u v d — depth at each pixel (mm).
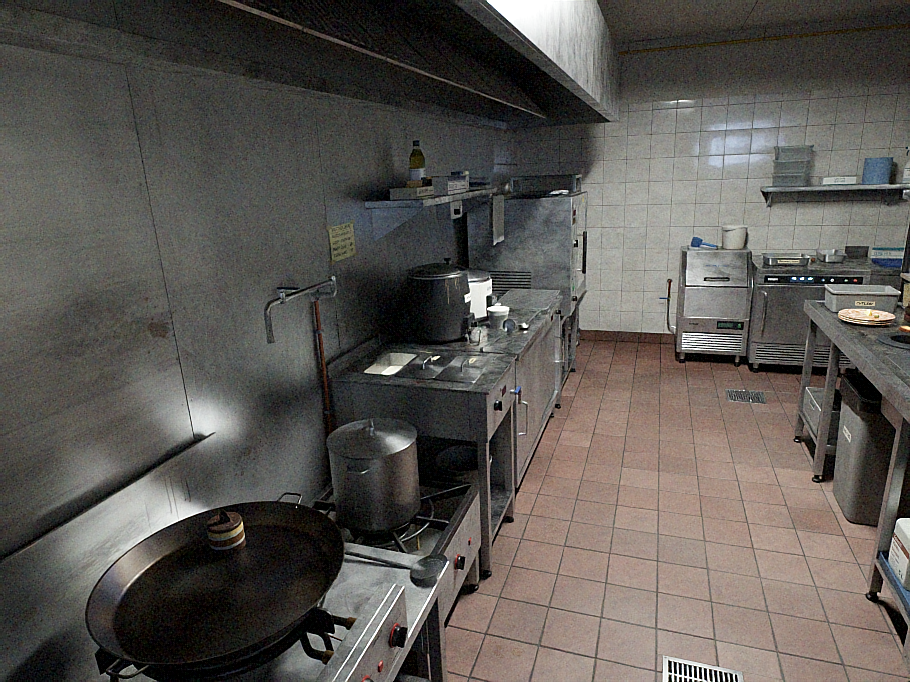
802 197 4900
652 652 2094
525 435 3052
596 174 5381
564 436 3798
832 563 2504
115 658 1198
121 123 1489
